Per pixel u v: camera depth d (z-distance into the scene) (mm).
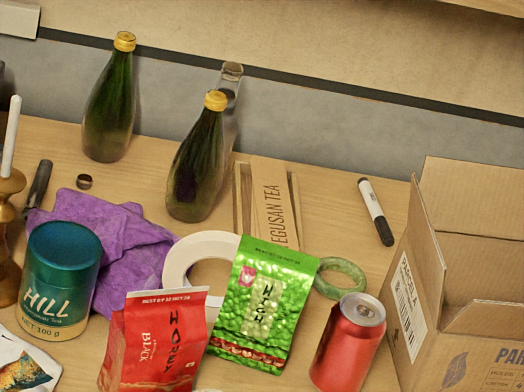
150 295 1331
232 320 1473
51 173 1706
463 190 1590
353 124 1848
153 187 1738
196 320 1362
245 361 1501
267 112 1828
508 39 1772
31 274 1418
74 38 1738
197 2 1714
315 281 1645
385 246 1762
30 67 1763
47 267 1397
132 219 1598
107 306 1486
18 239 1587
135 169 1759
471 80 1811
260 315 1461
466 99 1830
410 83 1809
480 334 1458
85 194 1621
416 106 1833
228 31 1744
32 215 1568
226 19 1732
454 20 1749
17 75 1770
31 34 1714
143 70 1775
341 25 1746
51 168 1698
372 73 1796
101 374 1410
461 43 1772
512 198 1606
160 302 1343
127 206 1633
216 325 1481
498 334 1458
